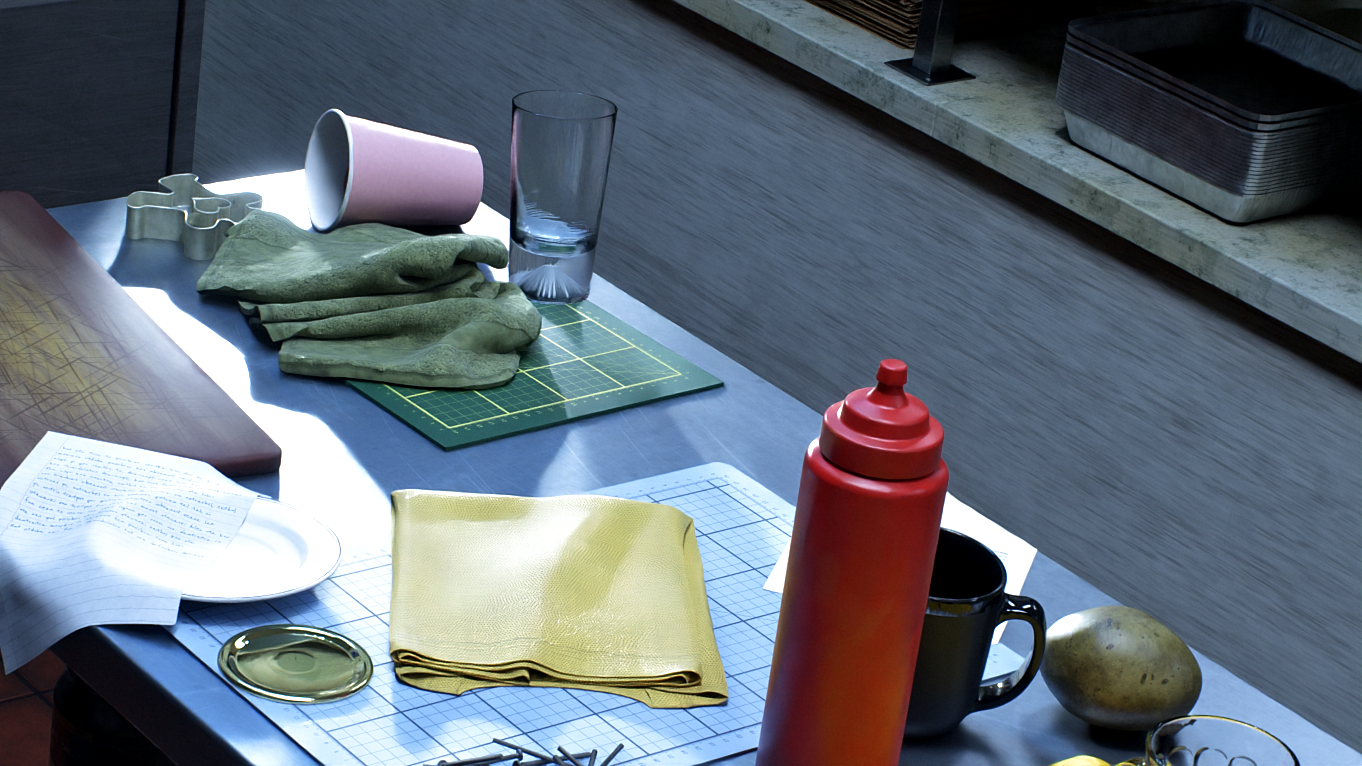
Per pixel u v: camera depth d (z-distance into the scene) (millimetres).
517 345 2463
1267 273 2929
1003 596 2057
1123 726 2092
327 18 3989
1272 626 3015
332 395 2395
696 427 2423
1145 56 3172
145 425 2290
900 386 1901
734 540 2271
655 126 3559
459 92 3813
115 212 2632
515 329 2460
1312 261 2966
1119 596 3153
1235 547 3033
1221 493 3036
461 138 3824
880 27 3347
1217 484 3038
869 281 3345
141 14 3590
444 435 2354
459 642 2087
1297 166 3002
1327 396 2925
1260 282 2935
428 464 2319
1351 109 3031
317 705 2018
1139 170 3082
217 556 2151
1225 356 3006
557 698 2060
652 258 3598
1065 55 3112
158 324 2433
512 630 2098
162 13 3605
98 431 2274
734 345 3518
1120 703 2077
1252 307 2973
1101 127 3090
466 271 2520
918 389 3316
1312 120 2989
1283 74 3184
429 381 2412
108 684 2066
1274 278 2923
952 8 3245
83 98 3587
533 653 2077
